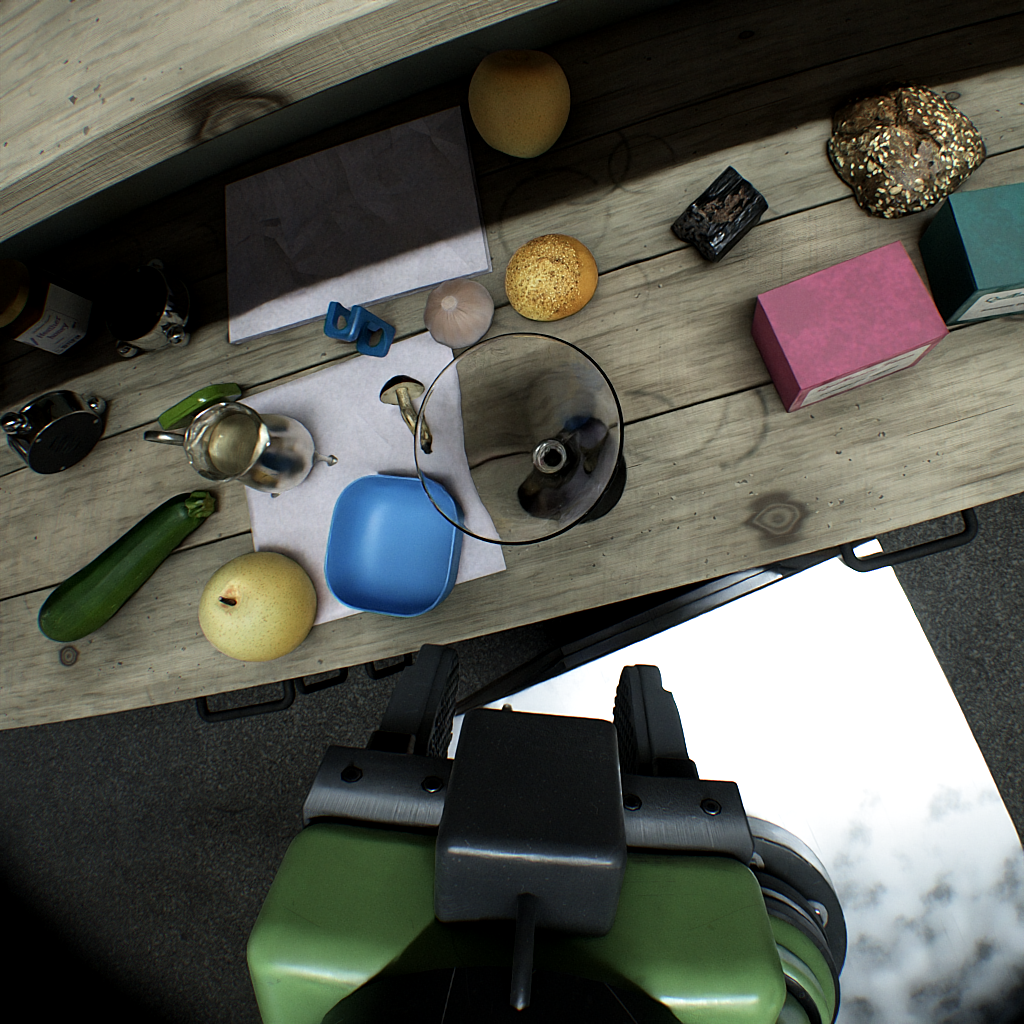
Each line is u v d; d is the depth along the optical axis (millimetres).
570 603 485
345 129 624
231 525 554
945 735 532
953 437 458
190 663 534
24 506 607
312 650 516
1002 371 461
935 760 529
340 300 573
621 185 552
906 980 490
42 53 241
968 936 489
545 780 116
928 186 476
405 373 552
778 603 584
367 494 513
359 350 557
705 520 479
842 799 537
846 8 549
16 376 646
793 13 558
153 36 226
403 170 590
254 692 1457
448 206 572
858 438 471
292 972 96
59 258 669
